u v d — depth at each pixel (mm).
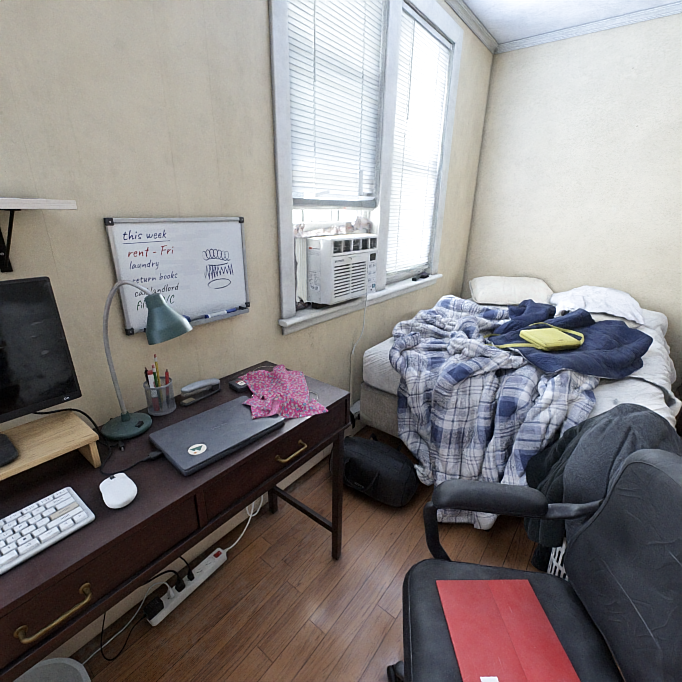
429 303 3003
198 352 1374
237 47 1232
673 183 2471
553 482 1147
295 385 1329
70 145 939
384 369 1969
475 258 3403
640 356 1792
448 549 1598
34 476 869
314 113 1596
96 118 969
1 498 802
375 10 1755
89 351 1081
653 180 2527
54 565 656
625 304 2464
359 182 1918
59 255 972
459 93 2595
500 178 3103
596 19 2445
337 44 1613
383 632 1280
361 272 1908
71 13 885
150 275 1161
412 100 2183
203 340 1381
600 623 803
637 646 702
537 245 3064
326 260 1701
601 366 1612
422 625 853
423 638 830
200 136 1199
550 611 877
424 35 2130
